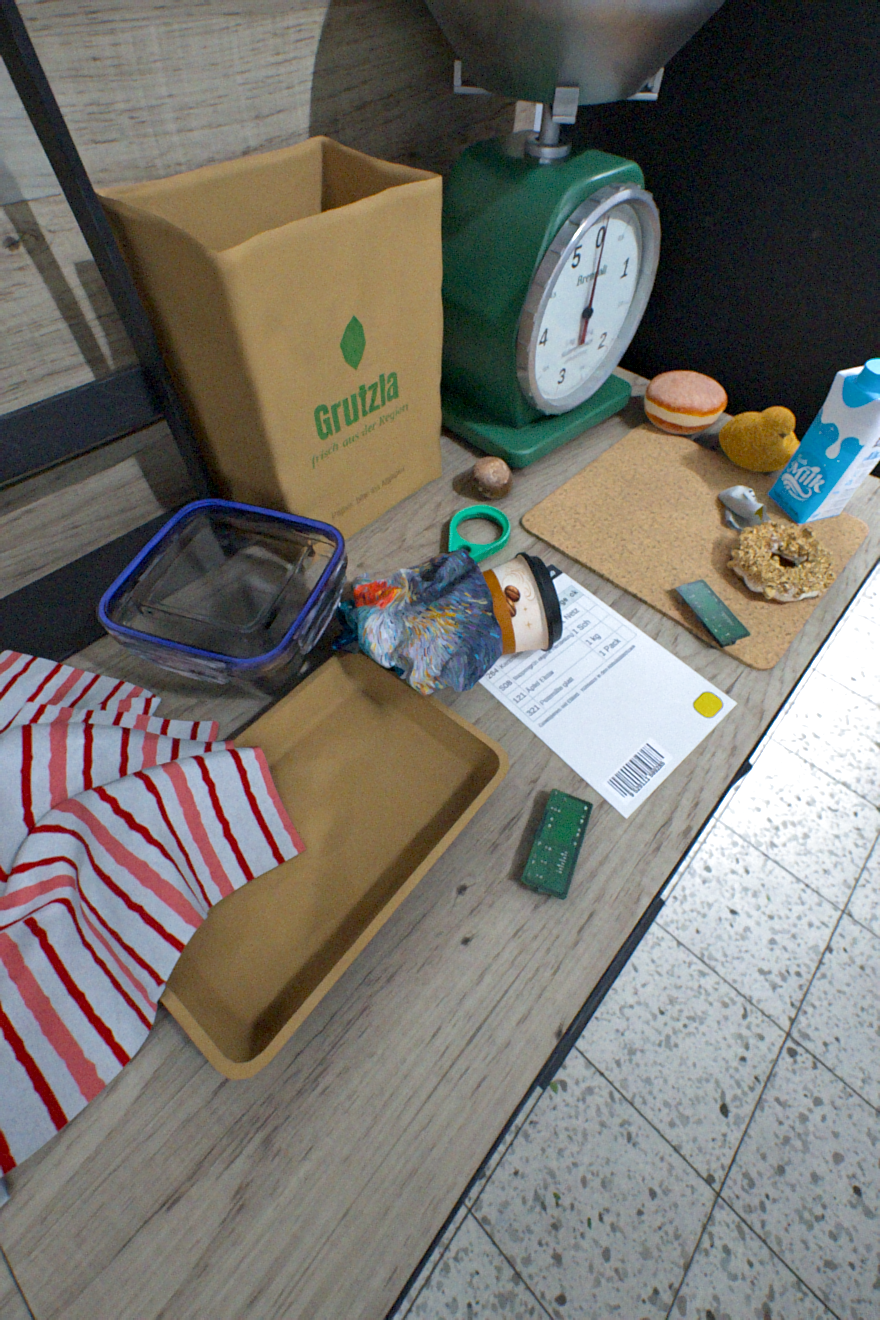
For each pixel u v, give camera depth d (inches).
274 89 17.77
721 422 27.42
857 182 21.40
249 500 20.91
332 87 18.94
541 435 24.34
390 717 17.38
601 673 18.62
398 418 20.72
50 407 15.98
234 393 16.45
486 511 22.53
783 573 19.87
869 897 48.66
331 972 12.43
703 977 44.77
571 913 14.35
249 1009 12.90
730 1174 38.24
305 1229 11.01
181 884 12.68
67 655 18.32
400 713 17.38
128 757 14.67
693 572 21.24
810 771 55.33
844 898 48.53
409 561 21.38
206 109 16.80
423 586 17.39
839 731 58.02
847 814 52.89
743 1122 39.77
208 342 15.73
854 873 49.78
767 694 18.35
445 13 15.88
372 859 14.91
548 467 24.96
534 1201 37.18
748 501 22.18
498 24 15.10
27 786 13.71
